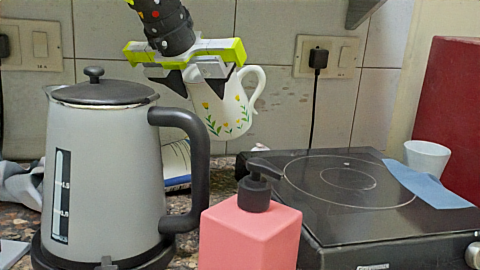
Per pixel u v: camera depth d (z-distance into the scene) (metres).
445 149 0.822
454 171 0.904
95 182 0.487
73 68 0.823
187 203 0.732
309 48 0.924
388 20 0.966
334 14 0.928
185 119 0.497
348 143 1.039
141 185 0.513
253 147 0.975
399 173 0.752
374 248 0.535
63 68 0.818
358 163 0.788
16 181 0.678
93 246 0.502
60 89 0.495
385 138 1.063
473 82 0.855
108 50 0.829
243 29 0.886
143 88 0.528
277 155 0.796
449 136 0.915
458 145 0.893
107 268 0.484
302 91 0.964
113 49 0.831
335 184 0.690
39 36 0.776
